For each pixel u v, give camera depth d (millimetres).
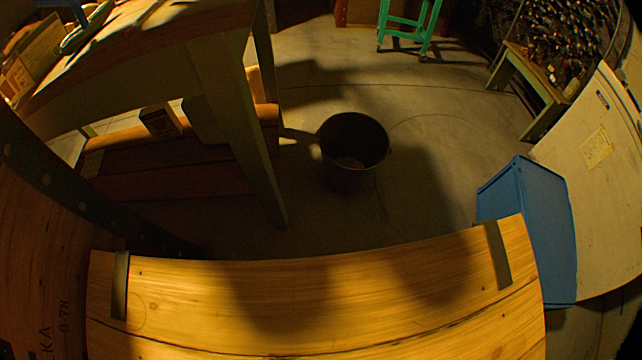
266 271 264
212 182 720
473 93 1309
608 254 306
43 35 152
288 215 891
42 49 163
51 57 194
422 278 250
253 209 906
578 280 483
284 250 818
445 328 210
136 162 775
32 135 159
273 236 847
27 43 118
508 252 252
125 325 206
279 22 1856
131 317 215
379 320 227
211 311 234
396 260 266
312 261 270
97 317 202
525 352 156
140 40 162
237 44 265
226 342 214
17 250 108
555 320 484
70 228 237
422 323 219
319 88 1286
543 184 570
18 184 131
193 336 214
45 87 150
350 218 879
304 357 207
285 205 914
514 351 164
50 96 166
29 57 136
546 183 571
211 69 249
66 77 157
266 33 638
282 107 1207
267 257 804
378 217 876
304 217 886
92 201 304
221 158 769
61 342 126
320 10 2023
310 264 269
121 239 378
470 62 1557
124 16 228
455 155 1025
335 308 239
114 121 1256
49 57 188
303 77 1347
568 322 437
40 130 247
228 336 218
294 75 1361
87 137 870
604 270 306
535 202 536
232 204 918
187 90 281
